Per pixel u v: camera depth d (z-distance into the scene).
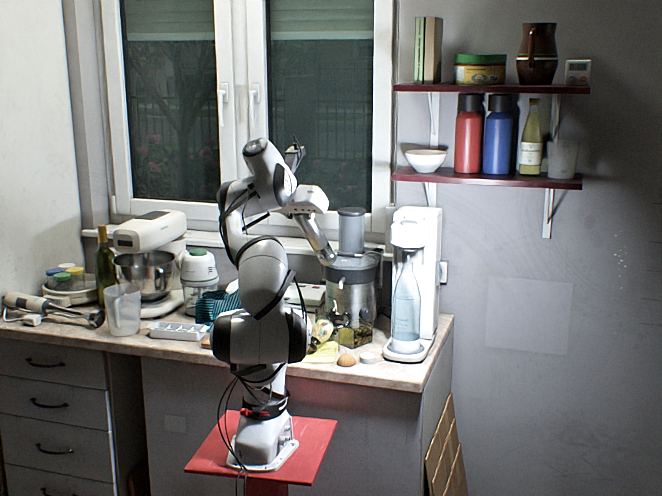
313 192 1.978
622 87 2.324
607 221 2.436
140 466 2.707
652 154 2.345
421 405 2.160
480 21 2.403
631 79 2.311
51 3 2.782
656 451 2.574
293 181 1.954
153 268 2.583
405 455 2.216
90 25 2.927
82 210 3.045
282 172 1.838
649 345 2.493
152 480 2.533
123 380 2.578
